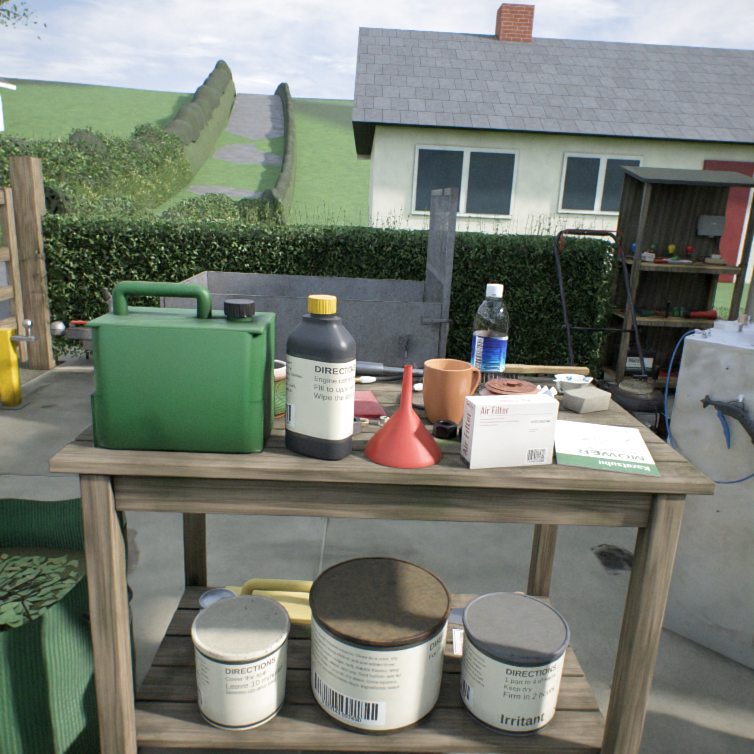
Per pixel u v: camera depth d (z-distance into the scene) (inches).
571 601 76.07
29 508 57.34
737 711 60.39
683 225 166.90
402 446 37.17
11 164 147.13
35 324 156.76
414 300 145.51
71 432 120.39
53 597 51.05
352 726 44.61
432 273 132.54
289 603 57.66
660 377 166.32
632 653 40.10
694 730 57.91
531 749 44.32
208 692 44.07
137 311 39.35
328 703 45.38
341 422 36.86
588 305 163.54
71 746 46.27
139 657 63.54
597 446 41.35
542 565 61.11
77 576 53.81
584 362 165.90
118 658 39.32
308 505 37.48
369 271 158.86
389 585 48.49
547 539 60.40
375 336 114.52
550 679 44.41
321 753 53.59
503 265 160.41
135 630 67.39
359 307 113.10
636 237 167.41
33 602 50.43
